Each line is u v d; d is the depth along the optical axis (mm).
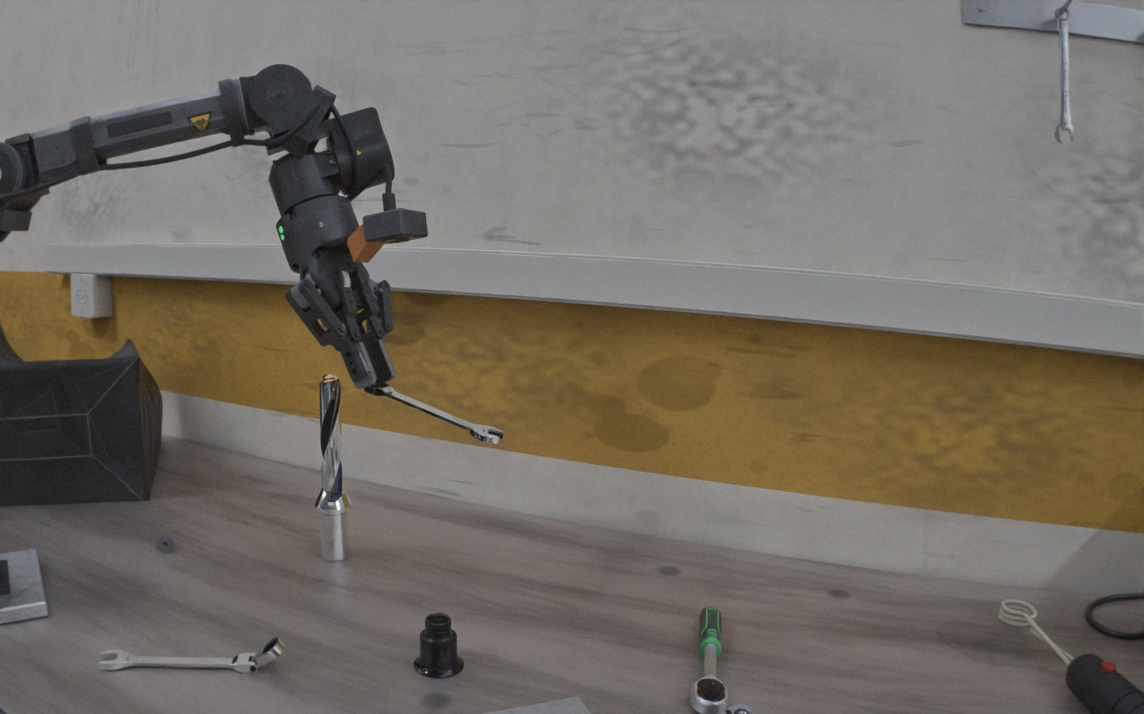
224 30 1092
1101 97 676
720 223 859
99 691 500
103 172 1246
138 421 906
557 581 788
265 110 613
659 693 580
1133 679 553
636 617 713
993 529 788
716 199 856
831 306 788
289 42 1046
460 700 557
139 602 652
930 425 802
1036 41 693
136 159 1205
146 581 697
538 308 958
